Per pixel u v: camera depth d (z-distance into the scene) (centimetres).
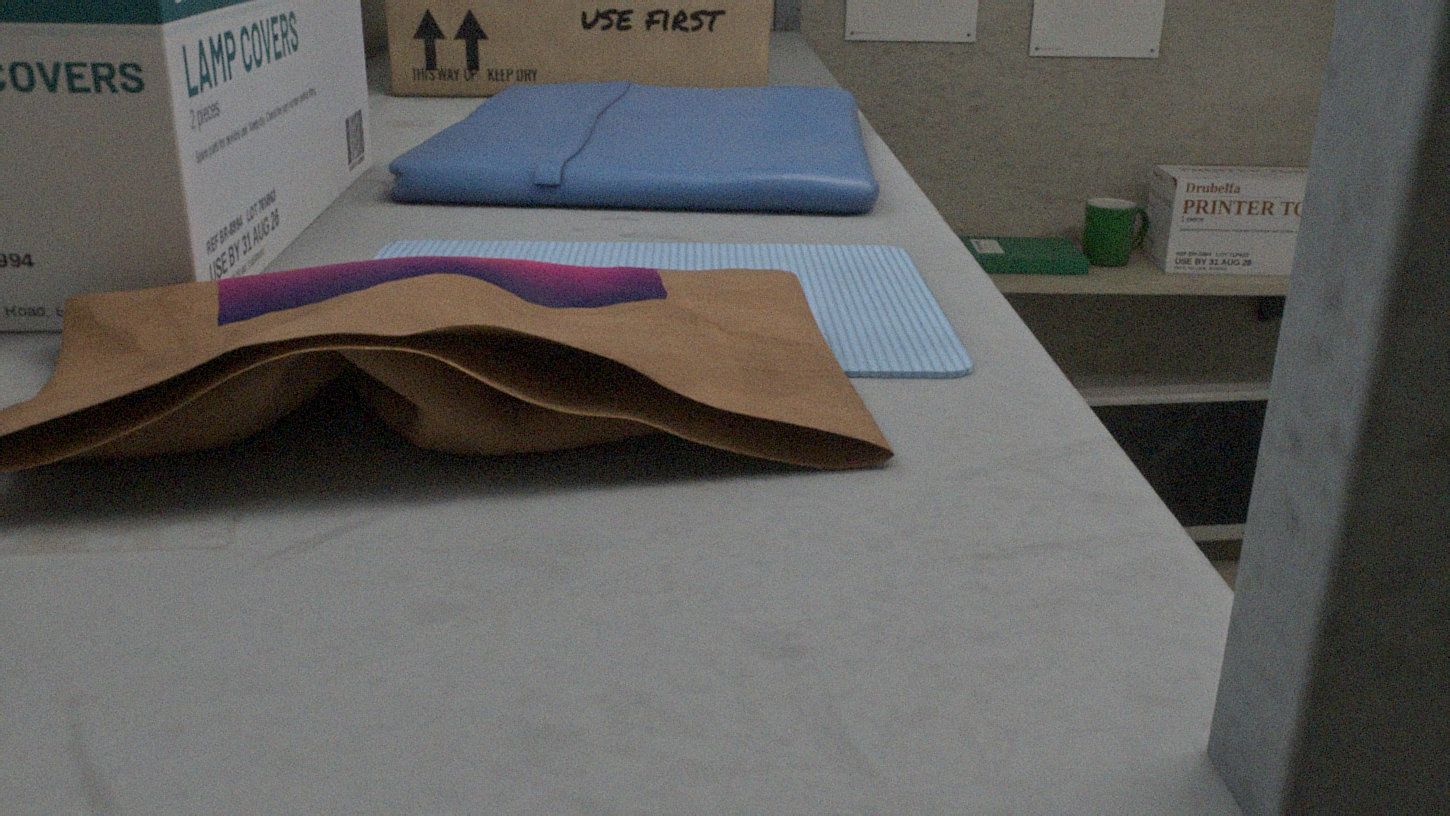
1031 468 35.0
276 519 31.3
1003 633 27.0
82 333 40.4
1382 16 17.5
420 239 57.0
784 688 25.0
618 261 53.2
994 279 204.2
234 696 24.4
